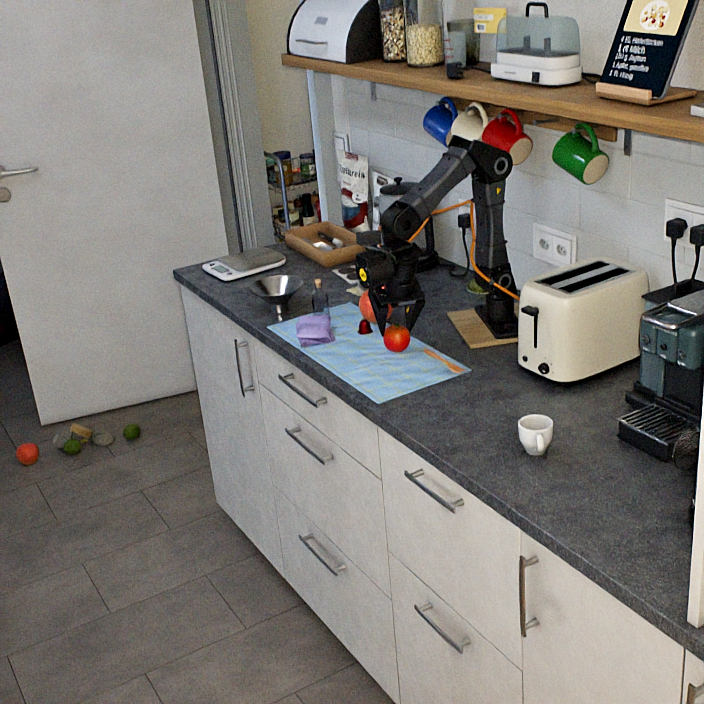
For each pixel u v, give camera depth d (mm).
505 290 2166
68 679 2628
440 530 1865
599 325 1934
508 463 1721
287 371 2318
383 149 2845
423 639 2071
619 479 1645
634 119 1683
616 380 1973
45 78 3508
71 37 3489
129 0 3512
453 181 2030
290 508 2569
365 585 2268
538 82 1967
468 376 2045
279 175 3982
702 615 1300
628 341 1995
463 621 1887
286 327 2366
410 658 2159
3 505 3462
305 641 2686
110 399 4040
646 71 1730
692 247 1921
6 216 3633
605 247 2148
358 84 2865
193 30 3627
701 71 1806
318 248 2862
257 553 3075
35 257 3724
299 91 4173
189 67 3670
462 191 2559
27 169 3542
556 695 1664
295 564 2660
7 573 3089
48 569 3090
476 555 1770
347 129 3012
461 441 1804
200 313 2770
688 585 1385
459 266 2658
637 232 2050
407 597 2082
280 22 4031
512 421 1856
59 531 3281
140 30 3562
